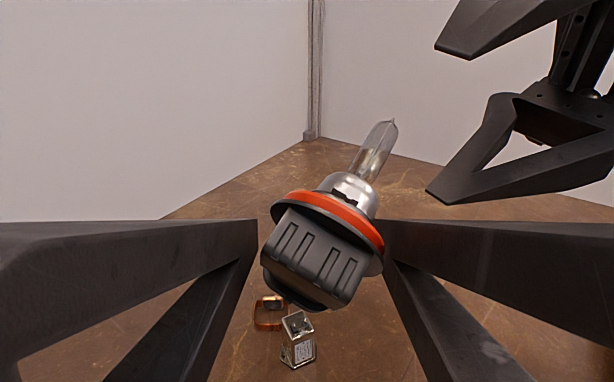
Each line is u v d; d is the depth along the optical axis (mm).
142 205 619
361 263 73
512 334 427
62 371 393
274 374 386
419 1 721
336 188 77
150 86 565
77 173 510
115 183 564
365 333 431
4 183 439
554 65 151
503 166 126
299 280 75
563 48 141
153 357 59
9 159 436
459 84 743
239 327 442
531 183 124
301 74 906
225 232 72
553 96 147
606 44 146
